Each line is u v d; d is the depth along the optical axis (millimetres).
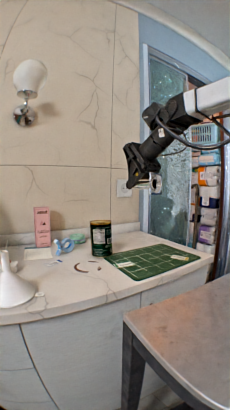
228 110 1649
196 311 309
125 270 561
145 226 1124
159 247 778
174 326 274
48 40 711
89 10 783
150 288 537
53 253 687
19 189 748
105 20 849
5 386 297
